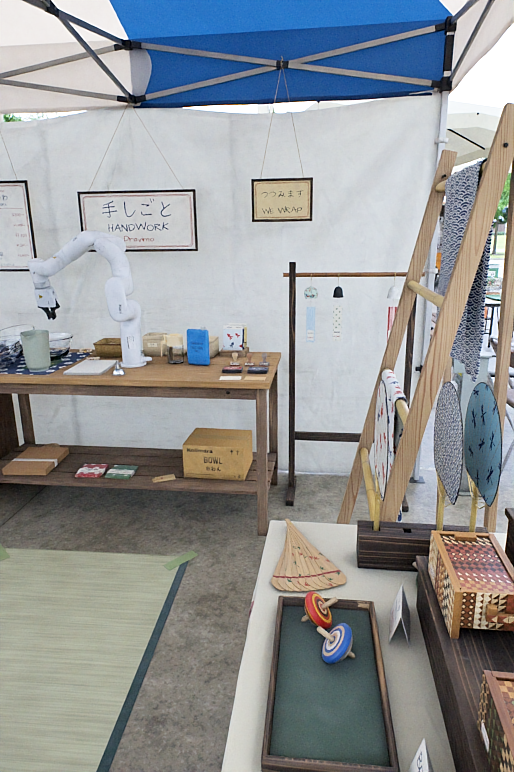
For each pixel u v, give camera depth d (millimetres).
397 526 1037
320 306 2783
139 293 2886
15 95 2670
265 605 927
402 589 880
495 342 3003
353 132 2531
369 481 1532
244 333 2719
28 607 1956
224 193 2692
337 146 2566
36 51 2608
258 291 2802
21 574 2148
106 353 2667
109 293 2321
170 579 2102
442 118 2428
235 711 723
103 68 2240
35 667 1684
